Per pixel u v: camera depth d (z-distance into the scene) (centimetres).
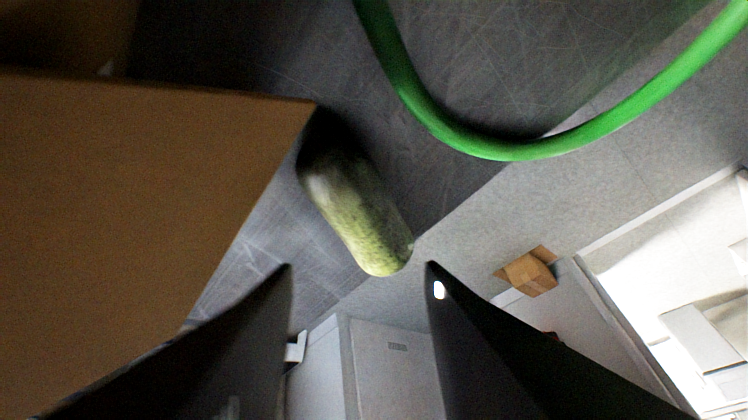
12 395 15.6
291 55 17.9
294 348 221.8
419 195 27.7
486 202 159.8
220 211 15.3
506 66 20.3
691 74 21.2
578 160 147.7
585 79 21.8
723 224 213.9
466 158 25.4
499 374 5.3
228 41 16.9
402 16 17.3
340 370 196.4
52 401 19.7
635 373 166.1
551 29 19.0
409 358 241.1
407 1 16.8
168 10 15.5
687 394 336.6
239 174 13.9
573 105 23.3
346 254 32.4
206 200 13.7
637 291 278.8
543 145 23.8
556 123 24.2
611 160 151.1
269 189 24.7
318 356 220.5
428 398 228.4
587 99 23.0
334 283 36.1
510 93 21.8
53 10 8.6
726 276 285.6
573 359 5.1
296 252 30.9
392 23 16.2
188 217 13.8
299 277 34.2
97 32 11.8
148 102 8.3
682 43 112.3
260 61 17.9
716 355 295.6
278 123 12.9
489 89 21.3
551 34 19.2
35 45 8.5
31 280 10.4
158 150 9.7
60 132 7.3
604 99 124.9
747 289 321.4
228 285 33.3
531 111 23.1
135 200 10.8
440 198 28.4
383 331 240.8
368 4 15.2
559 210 174.0
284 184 24.6
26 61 8.4
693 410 149.2
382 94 20.4
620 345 174.9
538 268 192.7
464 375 6.8
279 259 31.3
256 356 6.7
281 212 26.7
